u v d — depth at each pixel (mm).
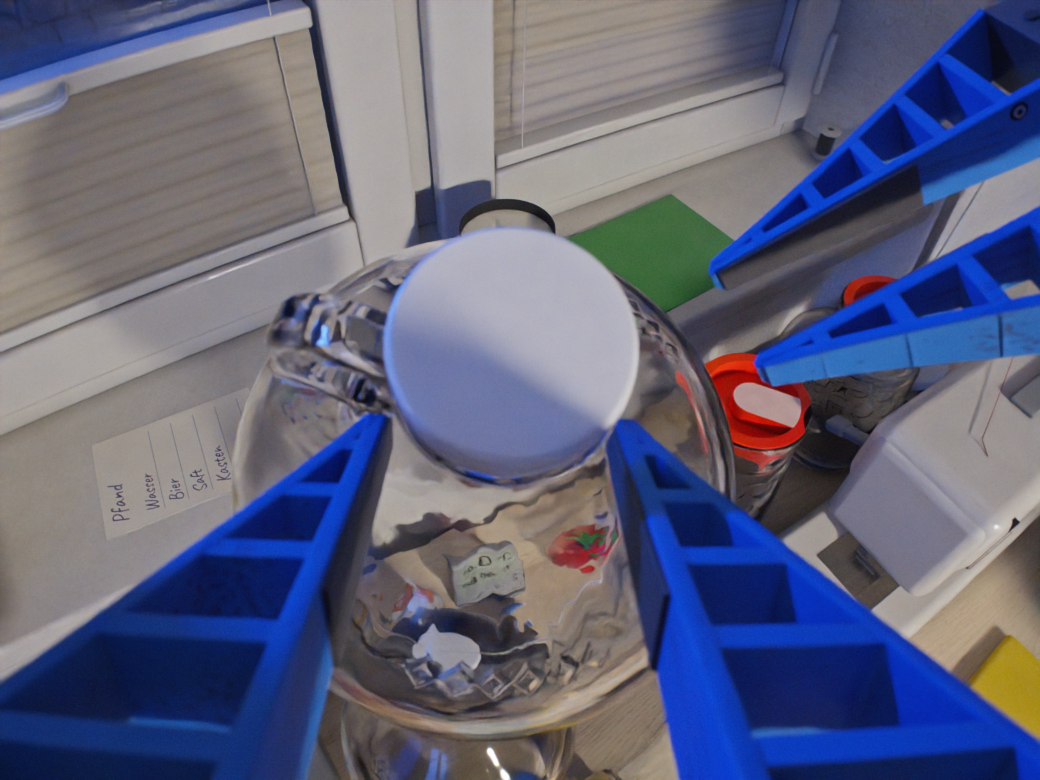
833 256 781
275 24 472
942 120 171
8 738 58
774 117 859
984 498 460
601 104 729
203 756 58
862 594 623
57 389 569
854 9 799
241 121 515
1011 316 117
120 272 542
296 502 103
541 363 103
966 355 128
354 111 550
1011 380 529
